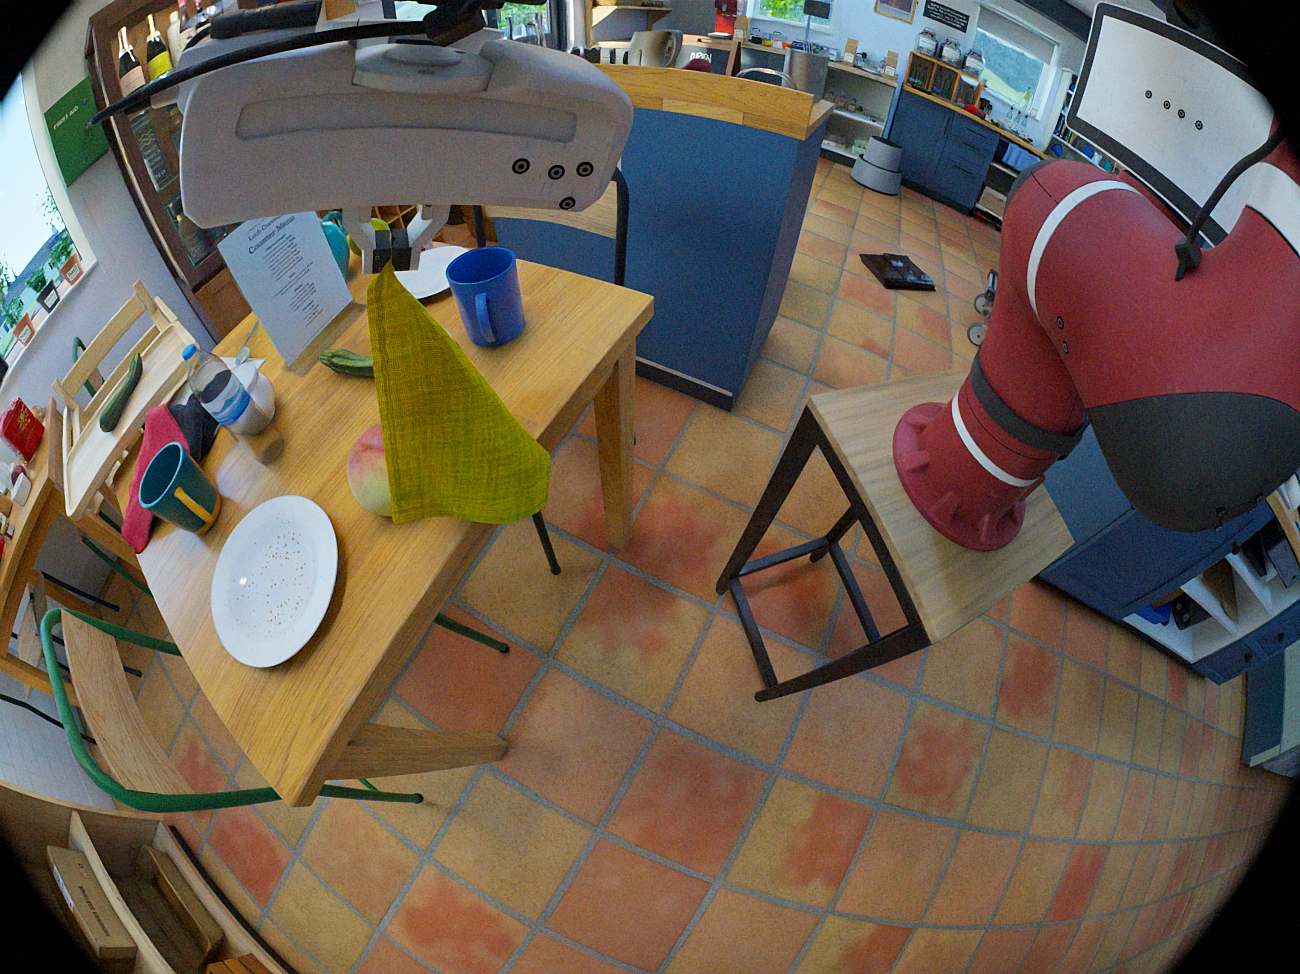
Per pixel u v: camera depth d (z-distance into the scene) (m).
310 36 0.065
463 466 0.311
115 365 0.856
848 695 0.951
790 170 0.744
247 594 0.329
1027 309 0.237
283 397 0.475
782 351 1.591
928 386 0.531
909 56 2.158
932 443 0.429
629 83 0.724
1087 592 0.894
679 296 1.150
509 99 0.132
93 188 0.447
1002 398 0.319
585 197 0.195
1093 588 0.877
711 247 0.985
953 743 0.850
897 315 1.777
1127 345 0.117
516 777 0.849
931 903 0.601
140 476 0.357
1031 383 0.285
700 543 1.178
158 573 0.328
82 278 0.567
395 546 0.372
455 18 0.078
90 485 0.331
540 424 0.448
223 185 0.096
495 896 0.678
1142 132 0.100
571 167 0.176
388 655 0.327
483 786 0.831
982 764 0.803
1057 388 0.265
